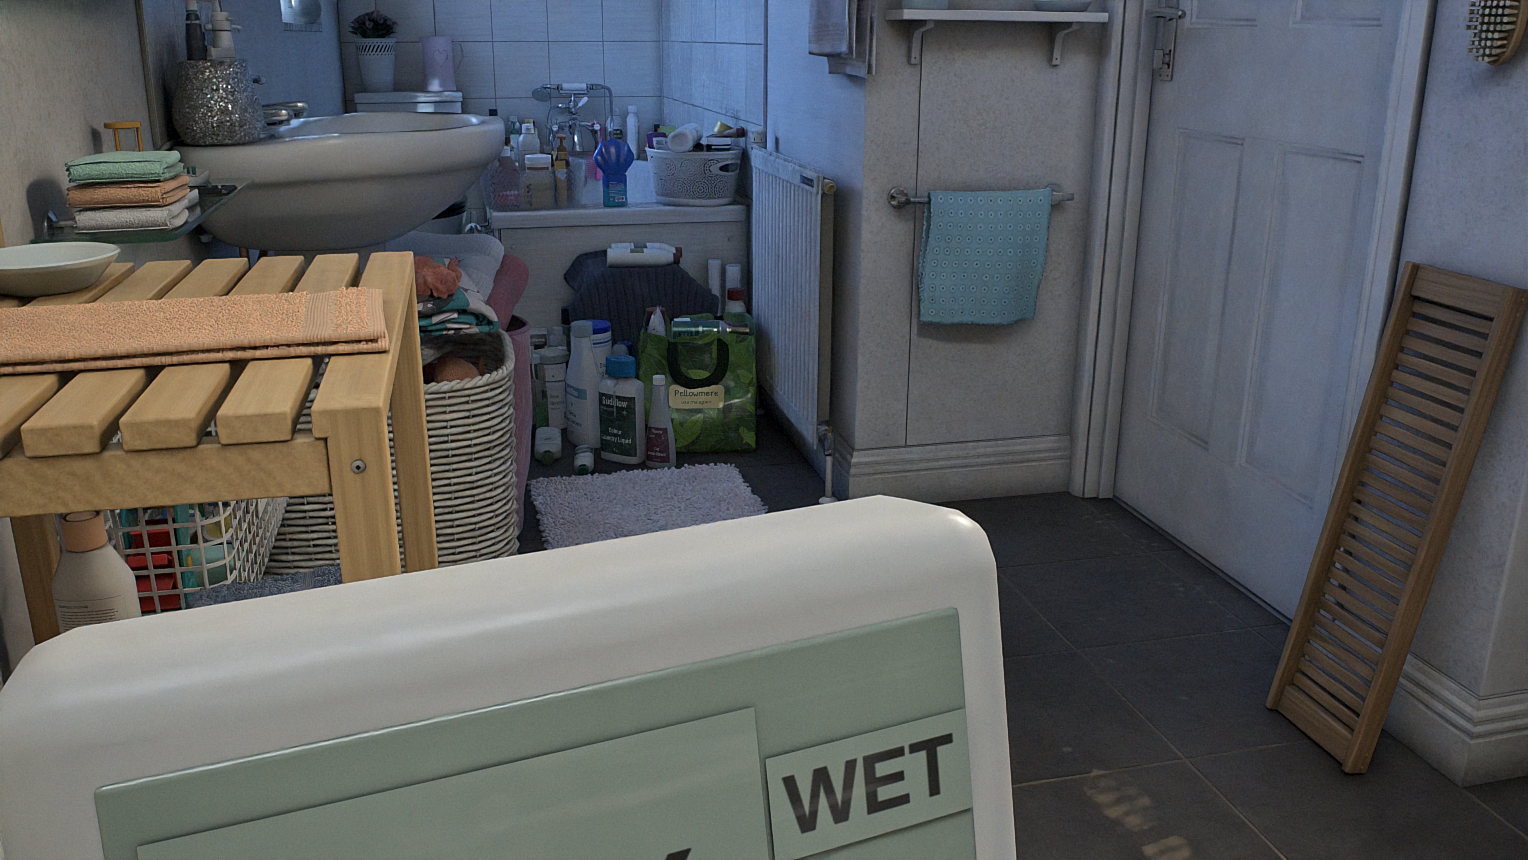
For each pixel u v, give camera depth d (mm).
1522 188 1494
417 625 79
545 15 4501
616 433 2868
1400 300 1658
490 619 80
